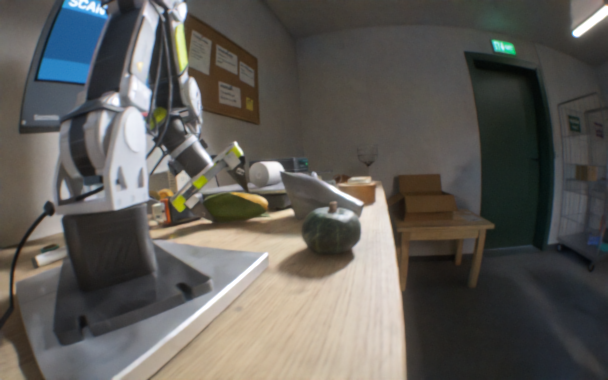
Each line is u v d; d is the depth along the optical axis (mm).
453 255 1883
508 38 1259
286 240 319
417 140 1900
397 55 1823
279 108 1746
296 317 141
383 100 1957
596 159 856
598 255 561
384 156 2035
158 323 105
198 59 854
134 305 106
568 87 970
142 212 154
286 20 1764
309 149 2284
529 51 1164
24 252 189
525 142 1571
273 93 1641
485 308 1049
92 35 236
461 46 1543
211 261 208
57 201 113
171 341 95
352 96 2055
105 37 136
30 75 135
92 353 62
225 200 425
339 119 2135
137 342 83
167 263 178
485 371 577
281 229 380
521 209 1683
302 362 98
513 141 1642
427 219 1566
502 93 1602
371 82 1967
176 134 338
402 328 115
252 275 194
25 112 147
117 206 131
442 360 780
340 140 2162
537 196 1569
